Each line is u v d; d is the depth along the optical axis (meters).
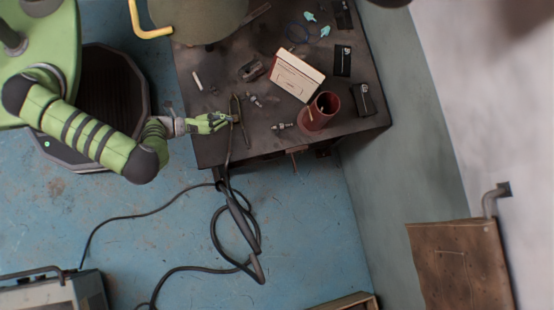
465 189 1.362
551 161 0.952
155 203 2.437
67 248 2.347
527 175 1.050
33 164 2.385
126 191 2.428
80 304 1.771
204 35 1.242
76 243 2.357
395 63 1.633
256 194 2.506
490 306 1.161
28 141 2.398
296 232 2.502
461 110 1.286
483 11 1.064
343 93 1.743
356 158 2.308
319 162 2.569
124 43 2.536
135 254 2.388
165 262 2.401
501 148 1.136
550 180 0.968
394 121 1.766
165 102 1.534
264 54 1.729
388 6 0.652
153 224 2.421
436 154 1.497
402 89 1.631
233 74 1.704
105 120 2.206
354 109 1.739
